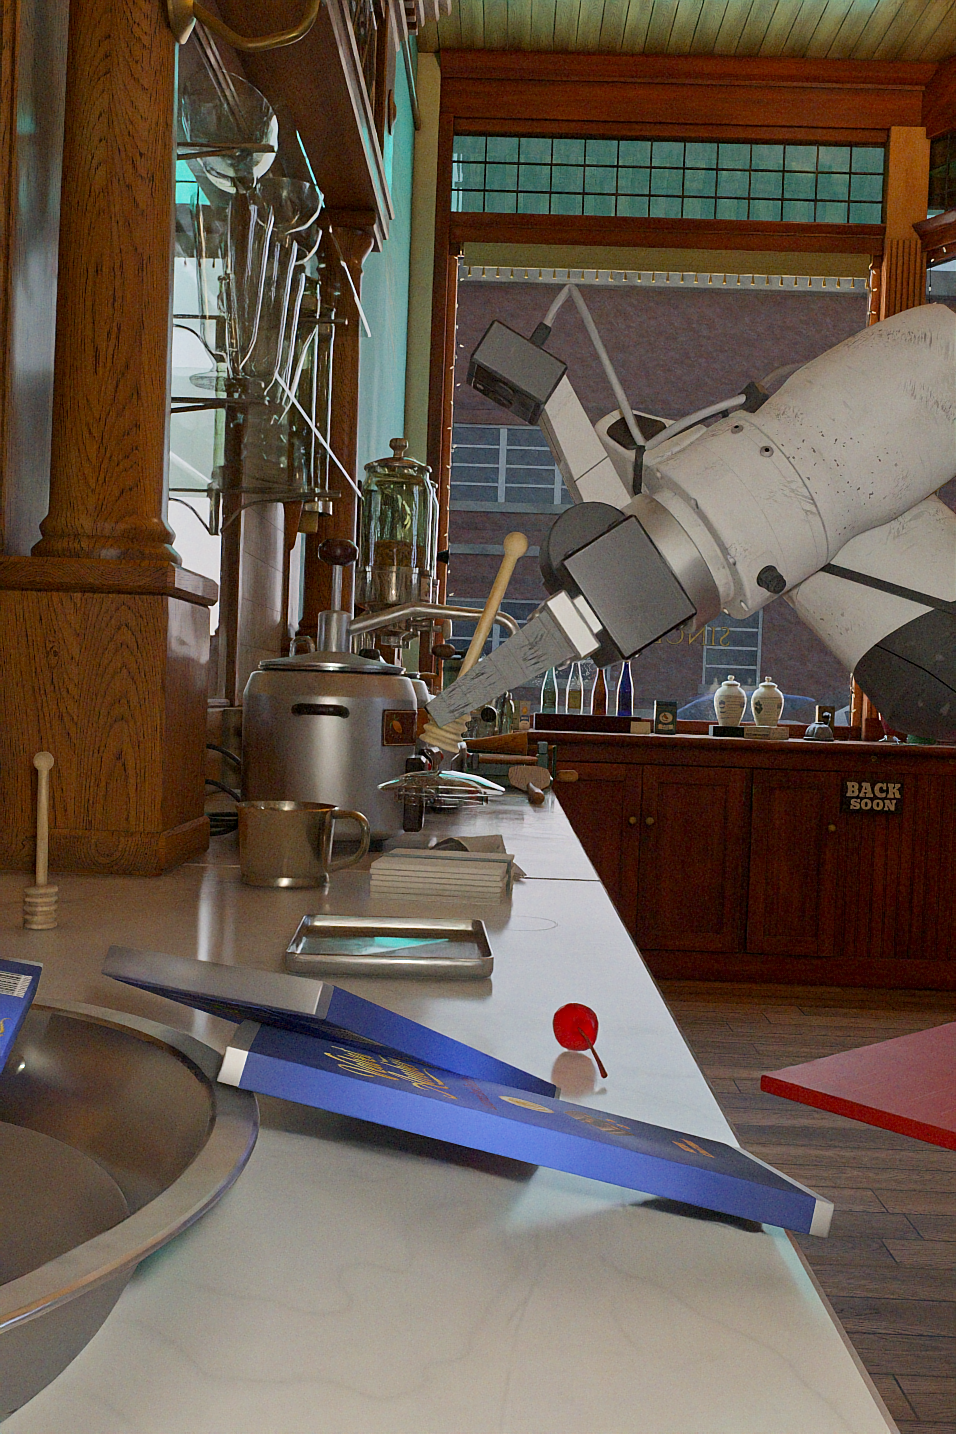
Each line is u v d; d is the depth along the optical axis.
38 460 1.124
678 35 5.212
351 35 1.860
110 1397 0.278
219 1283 0.333
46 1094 0.410
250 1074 0.332
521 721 5.126
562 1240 0.367
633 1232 0.374
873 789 4.958
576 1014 0.557
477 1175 0.414
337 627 1.287
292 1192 0.395
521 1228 0.374
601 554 0.587
